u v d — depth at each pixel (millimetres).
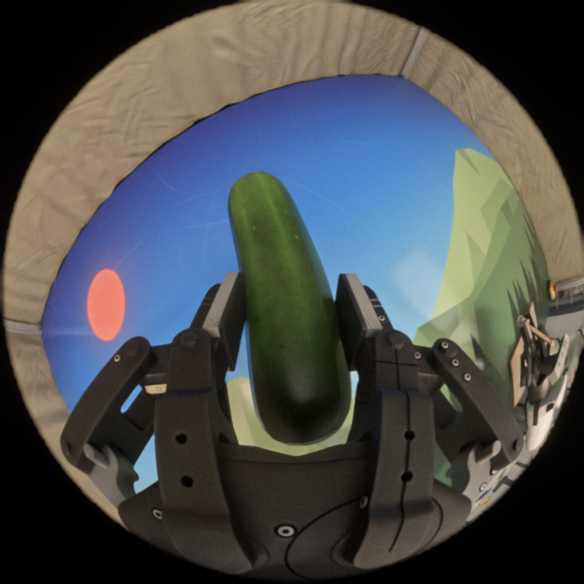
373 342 63
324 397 71
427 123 421
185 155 368
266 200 103
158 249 341
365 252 353
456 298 351
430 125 420
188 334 54
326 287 98
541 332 148
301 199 360
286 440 69
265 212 101
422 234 363
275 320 85
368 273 348
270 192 105
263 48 233
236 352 77
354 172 373
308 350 78
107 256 335
